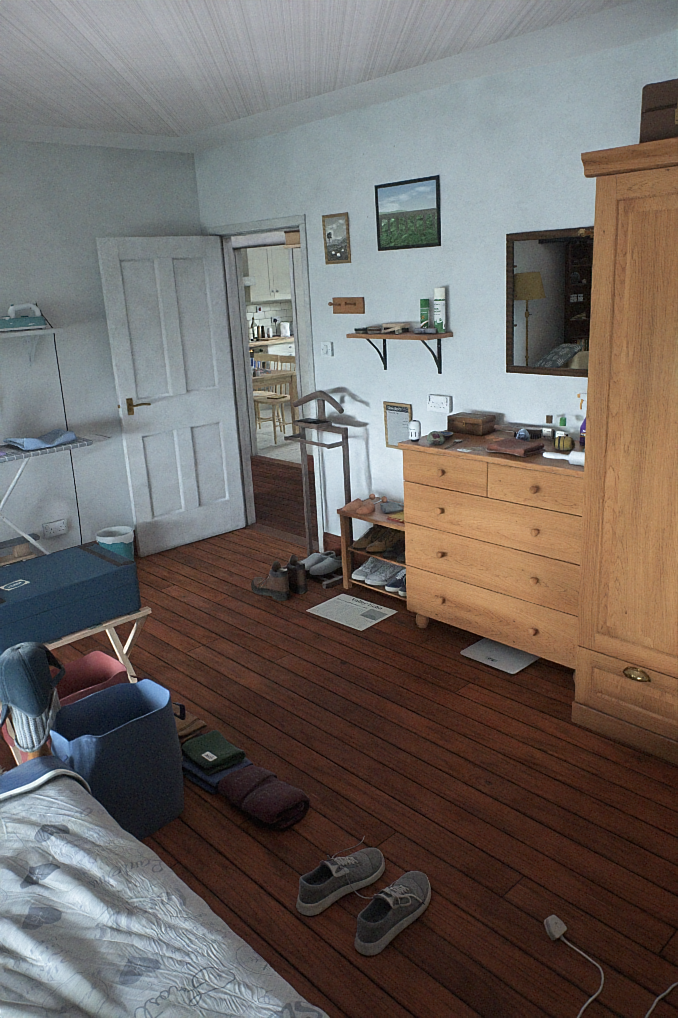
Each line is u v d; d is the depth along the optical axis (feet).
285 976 6.579
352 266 13.994
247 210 15.726
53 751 8.028
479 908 7.165
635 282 8.076
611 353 8.467
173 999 4.336
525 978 6.442
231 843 8.155
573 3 8.480
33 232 14.593
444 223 12.340
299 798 8.382
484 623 11.583
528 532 10.617
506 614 11.236
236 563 16.172
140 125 13.736
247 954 4.660
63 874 5.270
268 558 16.354
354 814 8.492
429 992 6.361
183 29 8.640
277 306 36.302
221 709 10.709
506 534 10.897
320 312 14.876
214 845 8.140
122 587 9.792
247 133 14.748
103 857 5.399
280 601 14.156
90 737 7.656
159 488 16.780
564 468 9.932
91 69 10.036
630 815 8.268
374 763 9.352
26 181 14.350
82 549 10.477
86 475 16.171
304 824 8.380
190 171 16.583
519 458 10.559
